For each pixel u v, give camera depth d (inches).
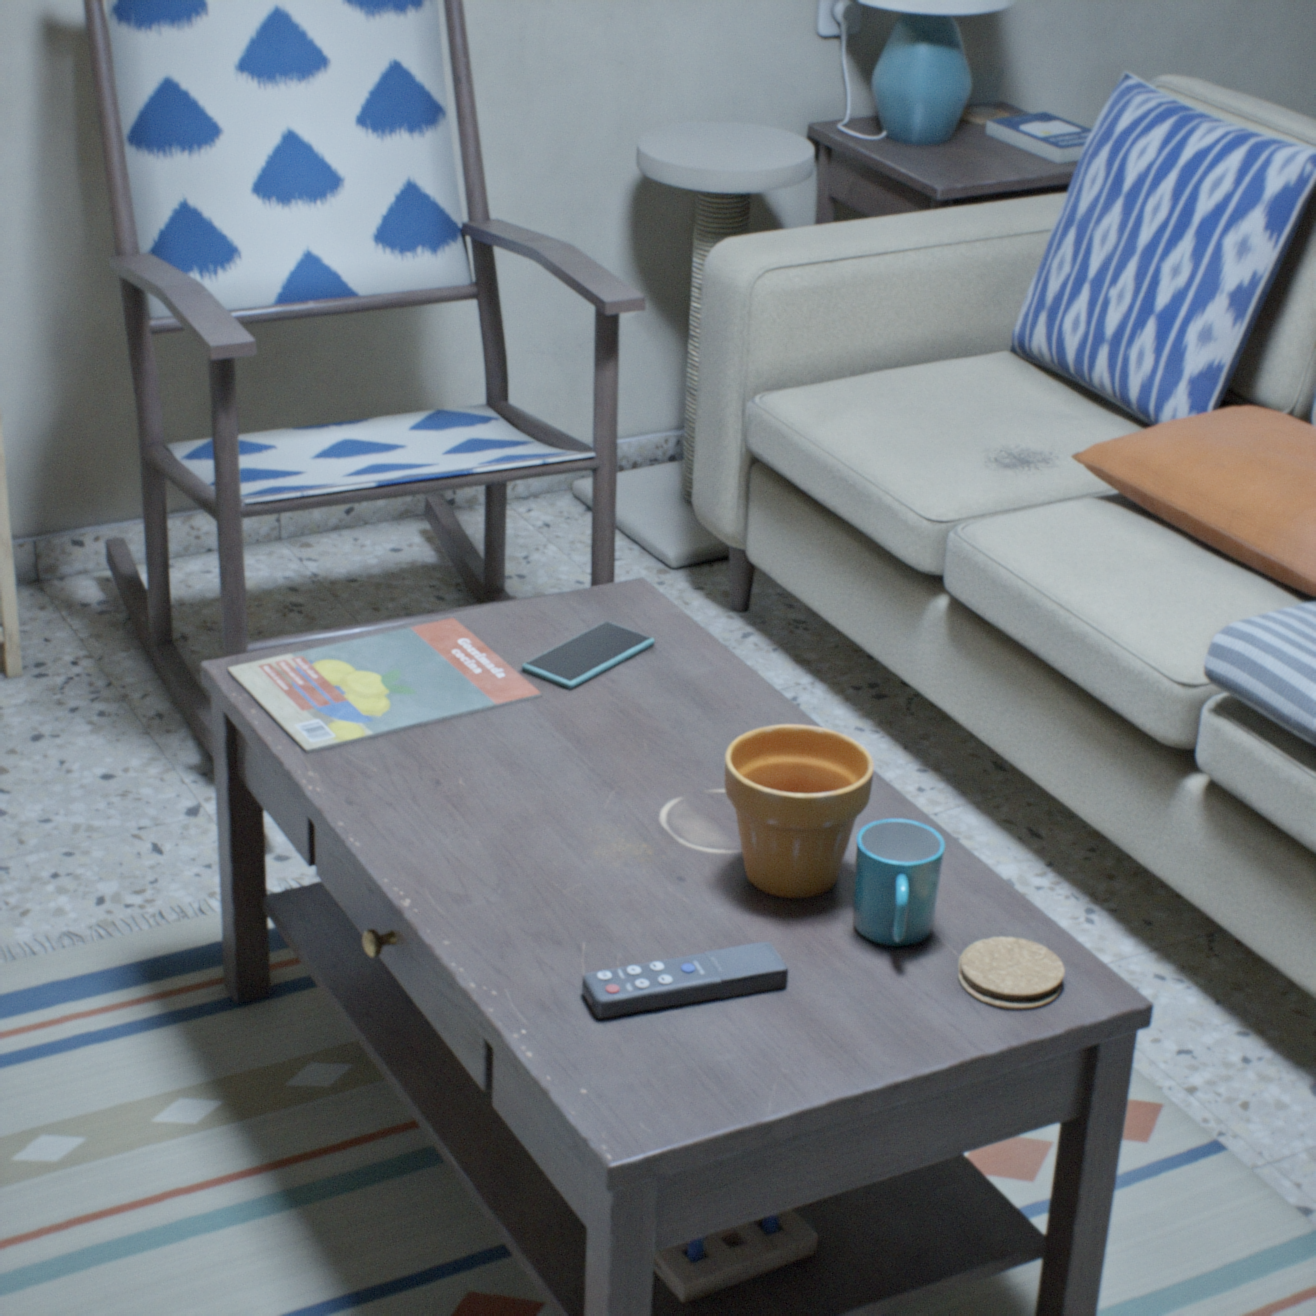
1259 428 132.28
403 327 166.36
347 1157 111.57
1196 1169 113.00
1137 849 125.12
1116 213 144.79
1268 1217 110.27
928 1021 92.51
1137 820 124.69
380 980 113.90
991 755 145.93
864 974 95.01
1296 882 115.04
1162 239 141.60
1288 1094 118.53
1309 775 111.67
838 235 151.78
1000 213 156.79
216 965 124.14
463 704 111.98
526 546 168.54
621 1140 85.78
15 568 160.08
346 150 148.69
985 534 131.74
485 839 102.47
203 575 162.89
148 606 149.88
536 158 165.81
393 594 161.47
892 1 162.70
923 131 168.54
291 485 137.18
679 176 158.84
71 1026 119.31
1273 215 137.85
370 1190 109.66
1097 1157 96.67
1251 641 113.66
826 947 96.51
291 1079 116.35
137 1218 107.50
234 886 118.50
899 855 98.14
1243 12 187.96
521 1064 89.64
